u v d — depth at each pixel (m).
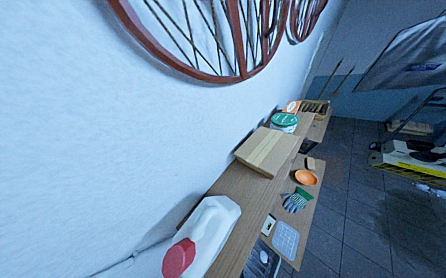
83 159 0.112
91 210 0.138
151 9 0.089
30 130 0.083
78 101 0.094
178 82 0.153
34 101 0.079
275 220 0.715
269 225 0.687
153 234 0.261
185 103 0.175
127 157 0.144
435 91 1.169
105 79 0.101
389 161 1.236
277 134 0.397
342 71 1.622
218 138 0.301
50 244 0.121
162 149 0.179
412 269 0.831
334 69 1.651
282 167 0.395
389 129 1.697
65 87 0.087
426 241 0.908
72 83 0.088
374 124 1.893
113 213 0.162
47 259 0.125
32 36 0.070
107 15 0.087
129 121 0.128
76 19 0.078
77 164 0.110
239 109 0.323
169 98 0.153
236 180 0.398
